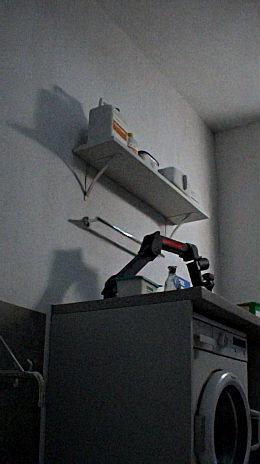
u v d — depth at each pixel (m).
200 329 1.716
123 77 2.789
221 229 3.640
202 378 1.675
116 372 1.684
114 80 2.692
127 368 1.666
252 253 3.450
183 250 2.342
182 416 1.506
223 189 3.735
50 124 2.133
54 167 2.107
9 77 1.948
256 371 2.528
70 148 2.230
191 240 3.184
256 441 2.281
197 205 2.789
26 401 1.717
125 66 2.835
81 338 1.807
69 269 2.074
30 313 1.824
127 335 1.708
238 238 3.544
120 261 2.422
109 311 1.779
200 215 2.874
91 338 1.783
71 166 2.213
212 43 2.968
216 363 1.797
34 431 1.718
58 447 1.708
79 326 1.829
